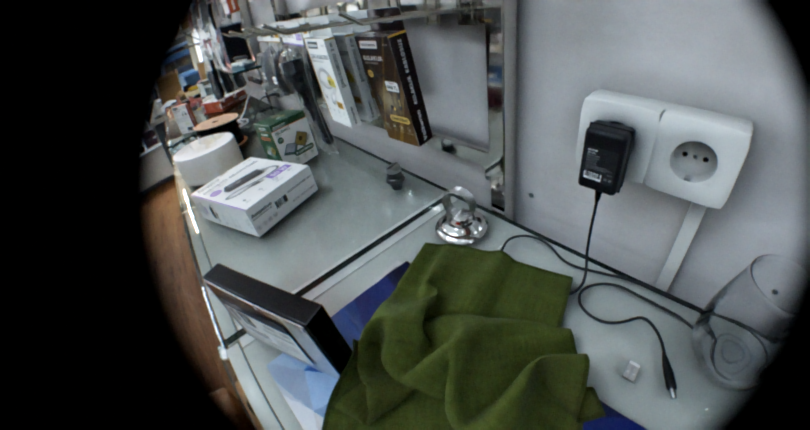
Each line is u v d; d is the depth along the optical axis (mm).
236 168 547
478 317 301
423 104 403
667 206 333
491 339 284
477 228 441
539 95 378
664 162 274
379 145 726
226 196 462
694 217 306
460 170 559
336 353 251
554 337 293
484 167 510
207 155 590
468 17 364
